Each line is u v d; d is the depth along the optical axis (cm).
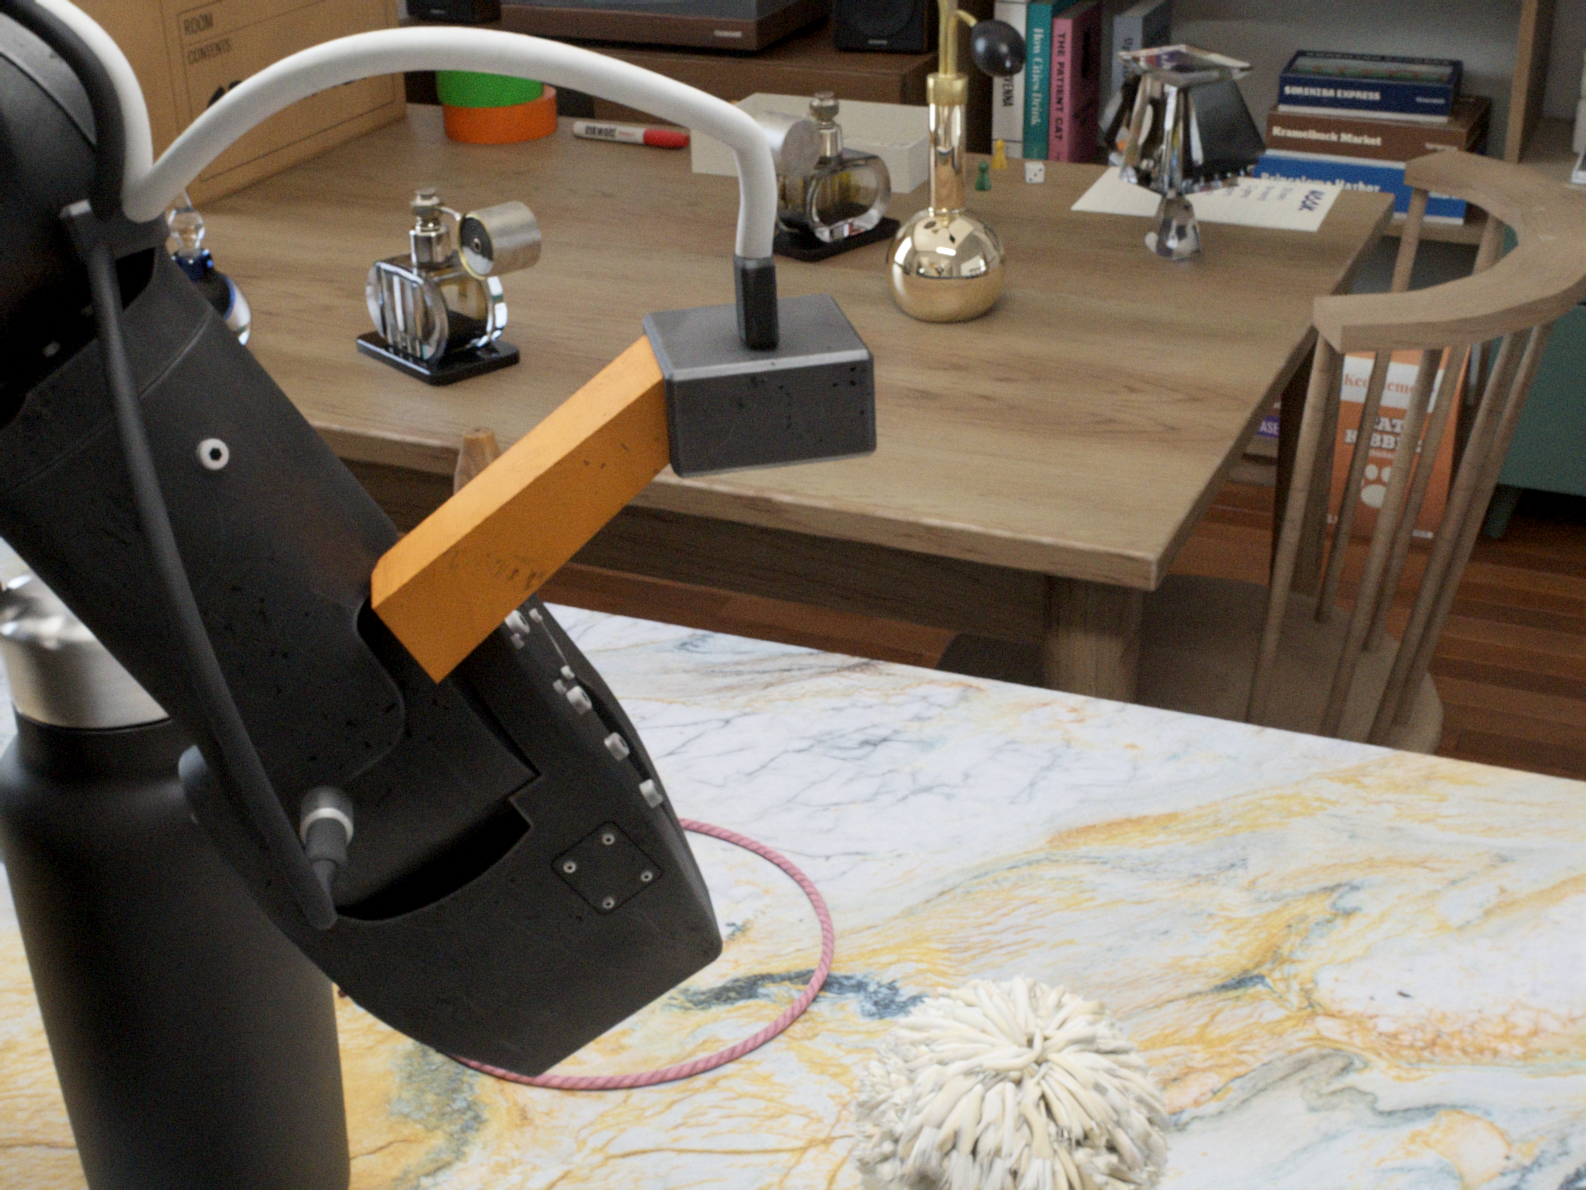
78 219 41.1
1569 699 258.7
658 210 188.7
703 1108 75.6
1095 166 198.3
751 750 97.6
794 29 315.8
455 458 141.8
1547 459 287.1
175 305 43.4
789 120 167.9
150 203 40.8
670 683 103.4
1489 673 264.8
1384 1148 72.8
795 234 178.1
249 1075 63.7
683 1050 78.5
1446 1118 74.0
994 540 127.8
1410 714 166.8
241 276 174.9
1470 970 81.5
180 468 43.0
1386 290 321.3
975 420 143.0
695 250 178.0
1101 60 324.4
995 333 158.2
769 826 91.9
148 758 59.3
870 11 307.1
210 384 43.6
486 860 48.9
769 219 42.6
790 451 43.5
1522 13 272.3
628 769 50.1
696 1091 76.4
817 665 104.7
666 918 50.7
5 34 41.5
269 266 177.1
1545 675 264.0
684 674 104.2
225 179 195.9
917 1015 67.1
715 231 182.7
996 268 158.8
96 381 41.9
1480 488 155.0
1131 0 318.7
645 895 50.0
